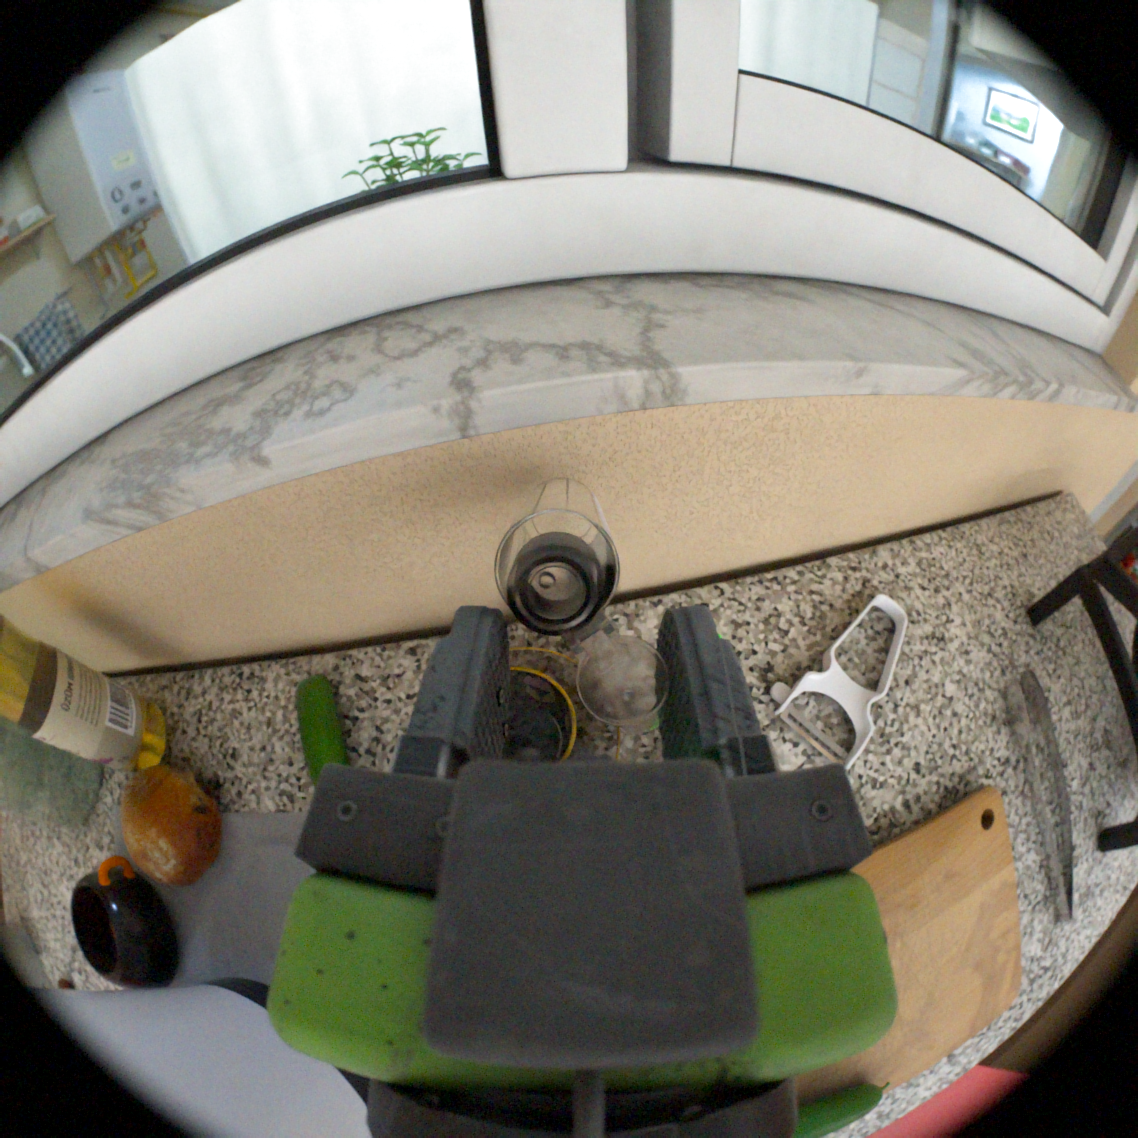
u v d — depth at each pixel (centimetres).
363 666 31.2
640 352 15.3
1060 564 31.9
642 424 20.7
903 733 25.8
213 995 11.9
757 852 5.5
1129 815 14.2
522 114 11.8
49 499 14.9
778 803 6.1
